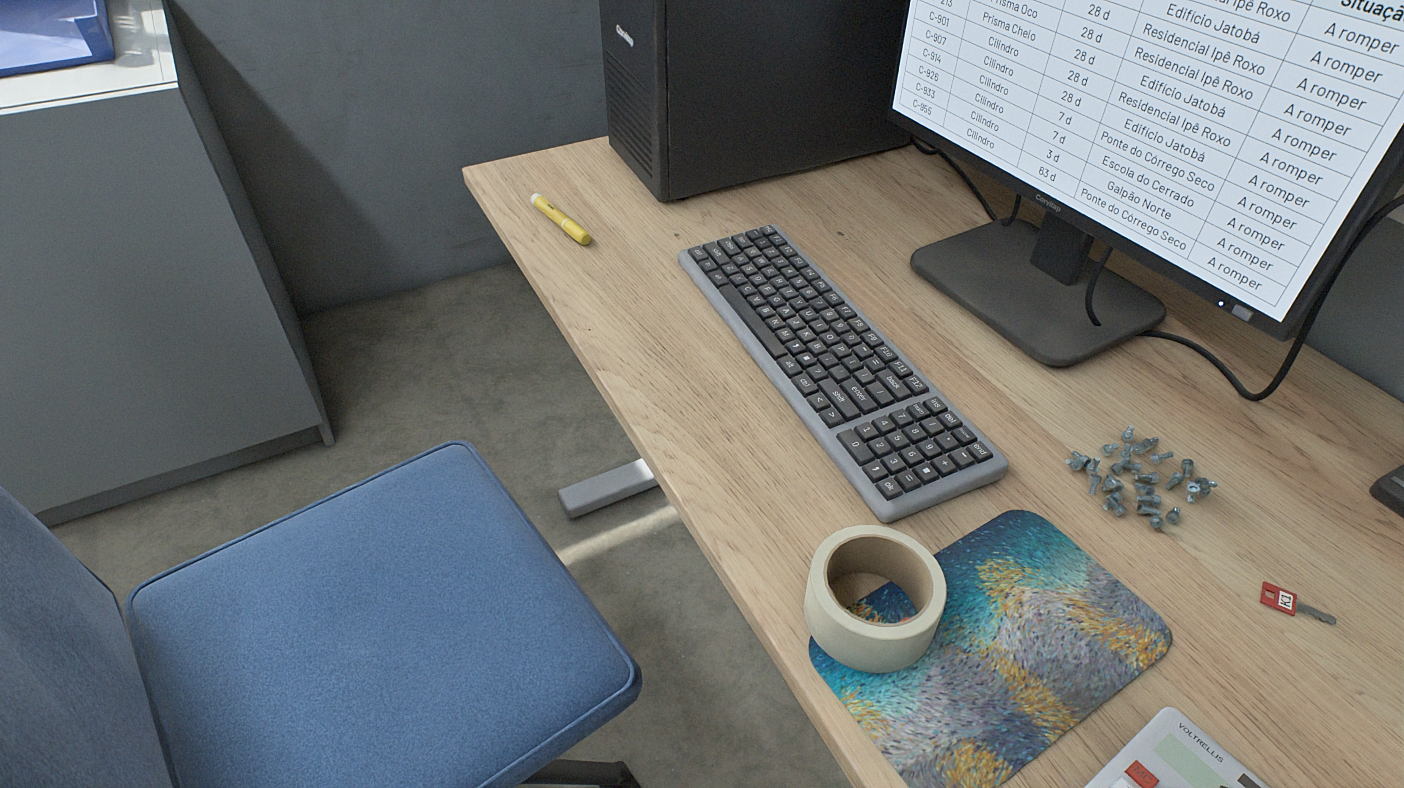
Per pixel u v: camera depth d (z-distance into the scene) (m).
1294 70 0.630
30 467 1.449
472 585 0.968
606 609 1.473
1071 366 0.862
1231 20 0.655
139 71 1.235
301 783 0.798
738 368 0.851
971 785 0.549
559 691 0.879
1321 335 0.883
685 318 0.910
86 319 1.341
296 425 1.654
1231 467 0.763
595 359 0.857
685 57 0.957
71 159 1.197
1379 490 0.731
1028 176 0.875
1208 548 0.696
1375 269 0.819
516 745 0.838
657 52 0.938
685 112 1.003
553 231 1.033
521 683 0.883
